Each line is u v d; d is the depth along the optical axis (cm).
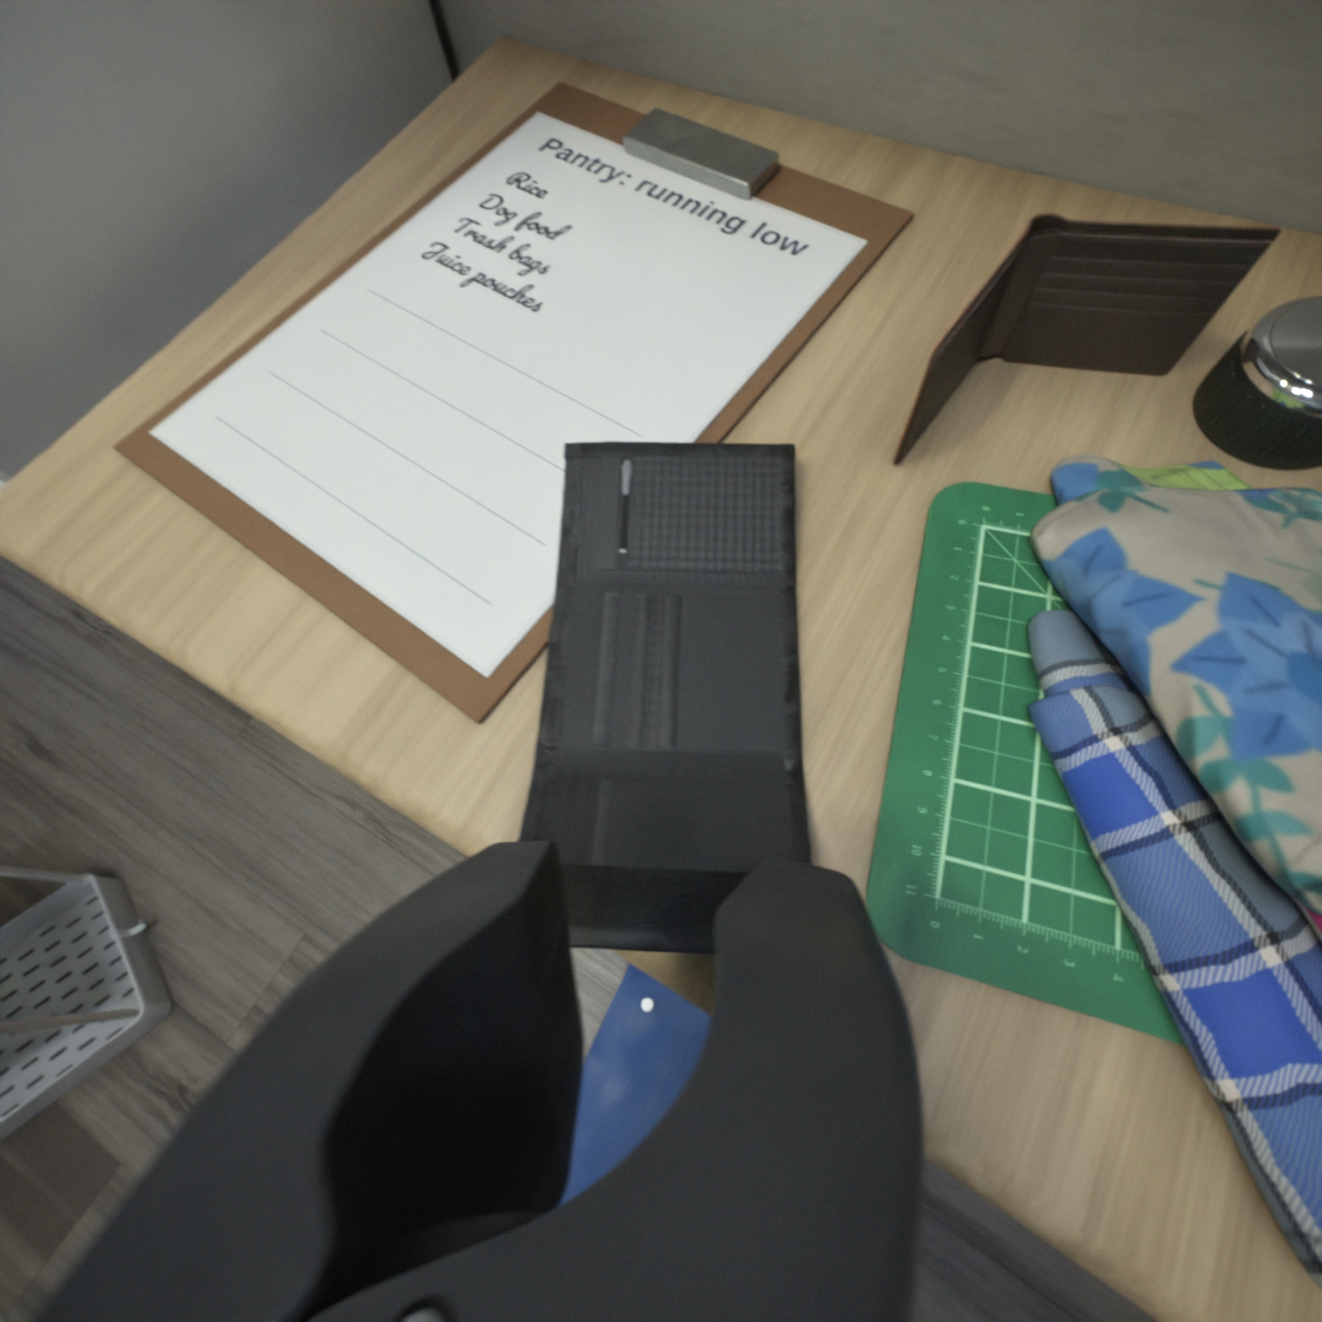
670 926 19.7
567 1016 14.4
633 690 24.4
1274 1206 17.1
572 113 39.1
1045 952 20.3
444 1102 10.1
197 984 108.9
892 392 29.7
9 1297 95.3
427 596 26.8
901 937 20.7
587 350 31.5
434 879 12.2
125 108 32.6
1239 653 18.8
